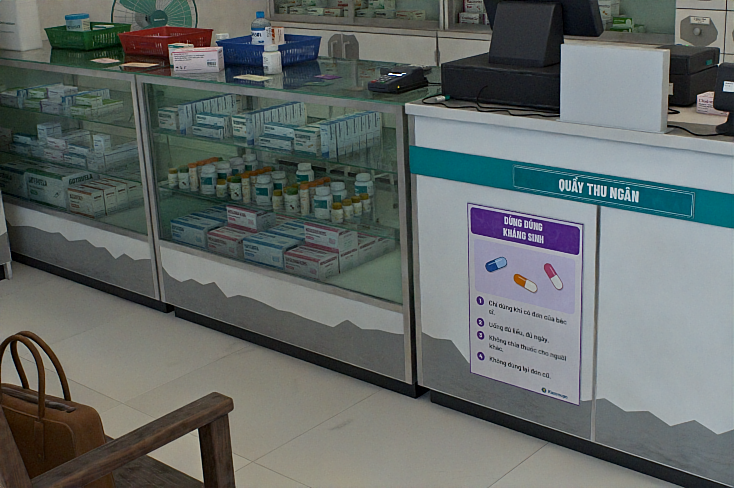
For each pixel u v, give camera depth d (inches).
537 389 114.04
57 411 75.36
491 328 116.02
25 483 64.10
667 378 103.03
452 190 114.57
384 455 116.07
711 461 102.21
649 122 96.68
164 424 72.58
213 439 75.70
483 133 109.79
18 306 164.51
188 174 148.07
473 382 120.07
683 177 96.21
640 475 109.52
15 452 63.18
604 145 100.75
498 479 110.29
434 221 117.45
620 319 104.81
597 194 102.40
